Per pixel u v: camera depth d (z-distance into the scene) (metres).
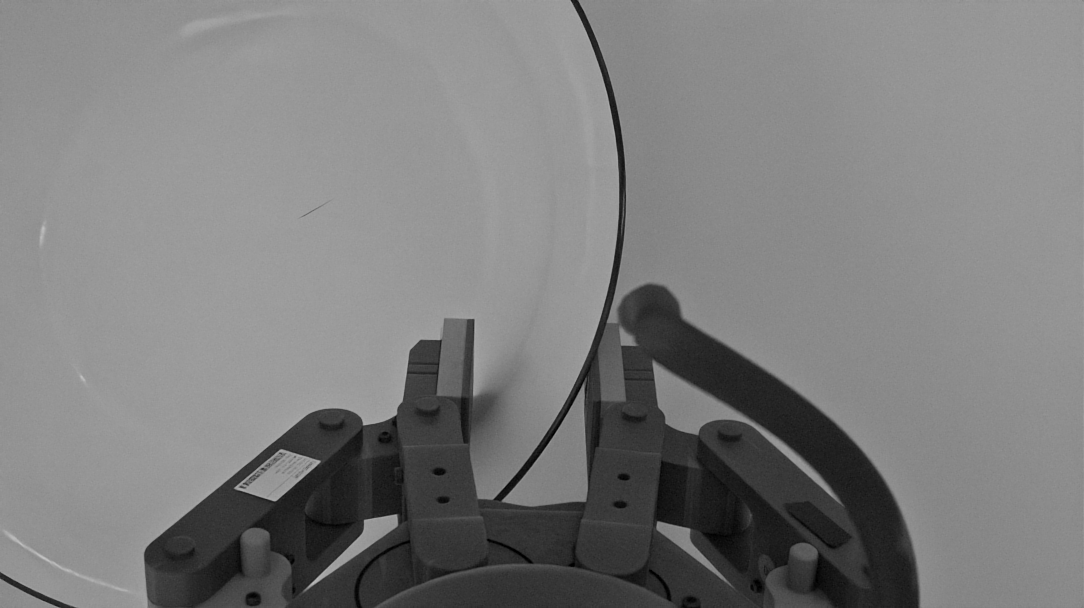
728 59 0.407
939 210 0.394
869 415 0.391
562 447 0.403
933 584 0.385
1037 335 0.387
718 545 0.336
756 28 0.407
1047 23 0.395
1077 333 0.386
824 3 0.405
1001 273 0.390
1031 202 0.391
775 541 0.315
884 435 0.390
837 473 0.185
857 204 0.398
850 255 0.397
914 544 0.386
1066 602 0.379
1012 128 0.394
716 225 0.403
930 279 0.393
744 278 0.400
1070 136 0.391
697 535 0.342
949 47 0.398
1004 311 0.389
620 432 0.335
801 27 0.405
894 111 0.399
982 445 0.386
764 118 0.404
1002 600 0.382
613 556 0.285
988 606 0.382
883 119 0.399
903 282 0.394
